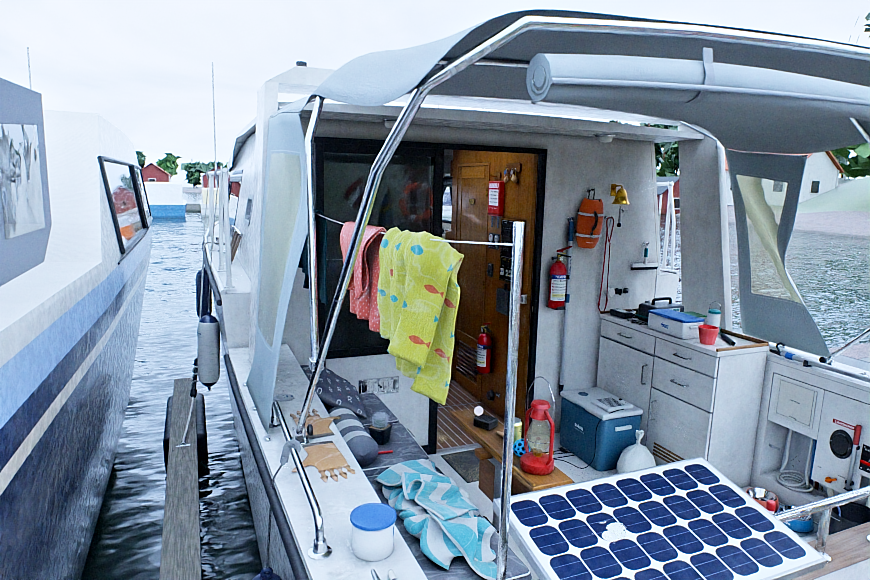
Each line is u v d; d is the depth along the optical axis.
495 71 2.193
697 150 3.826
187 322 9.017
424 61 1.133
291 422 2.240
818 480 3.056
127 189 3.746
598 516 1.190
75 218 2.548
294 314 3.316
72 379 1.875
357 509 1.478
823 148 3.022
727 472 3.356
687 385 3.358
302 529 1.546
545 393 4.074
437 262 1.374
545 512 1.186
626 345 4.176
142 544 3.488
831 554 1.473
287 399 2.465
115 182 3.265
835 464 2.968
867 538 1.539
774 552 1.140
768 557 1.126
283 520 1.634
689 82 1.159
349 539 1.509
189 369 6.778
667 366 3.508
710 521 1.208
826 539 1.446
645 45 1.425
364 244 1.777
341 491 1.745
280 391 2.569
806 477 3.172
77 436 2.048
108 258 2.582
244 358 3.033
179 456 3.844
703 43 1.368
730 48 1.429
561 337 4.044
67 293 1.847
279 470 1.808
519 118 3.242
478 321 4.729
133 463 4.491
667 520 1.198
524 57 1.860
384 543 1.422
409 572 1.385
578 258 3.986
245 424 2.288
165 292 11.367
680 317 3.458
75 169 2.781
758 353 3.283
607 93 1.109
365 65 1.607
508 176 4.163
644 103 2.871
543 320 3.963
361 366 3.496
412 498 2.112
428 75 1.017
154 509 3.869
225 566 3.316
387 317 1.619
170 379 6.419
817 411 3.049
